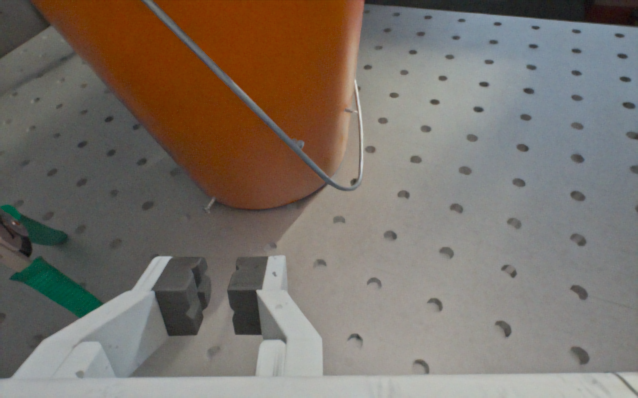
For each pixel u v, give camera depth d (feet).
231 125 0.755
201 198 1.193
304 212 1.113
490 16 1.688
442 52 1.553
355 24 0.771
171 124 0.768
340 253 1.013
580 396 0.179
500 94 1.348
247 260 0.330
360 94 1.437
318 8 0.622
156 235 1.120
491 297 0.893
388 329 0.873
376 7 1.859
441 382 0.188
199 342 0.903
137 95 0.707
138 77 0.649
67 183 1.306
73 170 1.345
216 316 0.939
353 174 1.185
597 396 0.179
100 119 1.523
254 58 0.626
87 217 1.196
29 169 1.376
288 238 1.061
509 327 0.851
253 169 0.910
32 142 1.477
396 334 0.864
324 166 1.061
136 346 0.288
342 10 0.681
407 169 1.174
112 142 1.421
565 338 0.819
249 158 0.866
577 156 1.143
